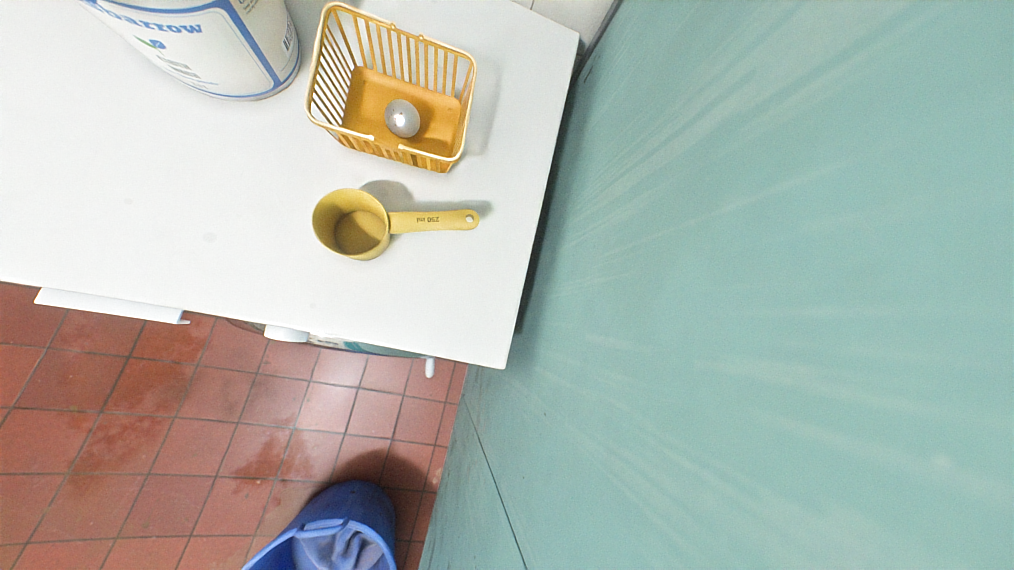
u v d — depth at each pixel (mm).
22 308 1036
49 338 1040
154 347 1084
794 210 171
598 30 589
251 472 1110
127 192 395
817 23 192
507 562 405
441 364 1272
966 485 108
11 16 392
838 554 128
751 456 161
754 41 231
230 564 1084
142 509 1051
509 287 486
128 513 1044
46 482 1017
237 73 385
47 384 1032
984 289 113
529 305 589
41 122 387
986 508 105
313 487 1144
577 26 600
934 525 111
